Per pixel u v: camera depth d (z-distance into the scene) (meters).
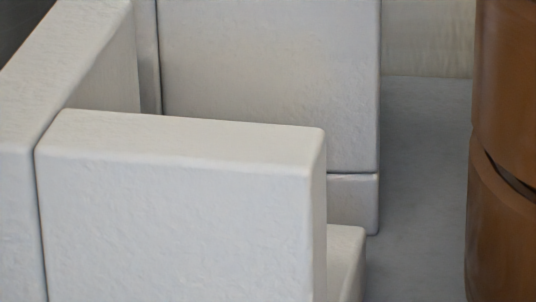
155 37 0.427
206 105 0.435
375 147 0.438
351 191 0.445
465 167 0.486
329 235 0.415
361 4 0.419
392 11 0.539
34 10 0.453
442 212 0.463
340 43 0.424
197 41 0.426
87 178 0.334
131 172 0.331
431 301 0.423
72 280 0.348
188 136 0.336
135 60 0.407
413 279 0.433
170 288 0.343
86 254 0.344
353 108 0.433
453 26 0.538
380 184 0.478
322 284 0.350
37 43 0.379
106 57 0.382
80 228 0.341
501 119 0.373
